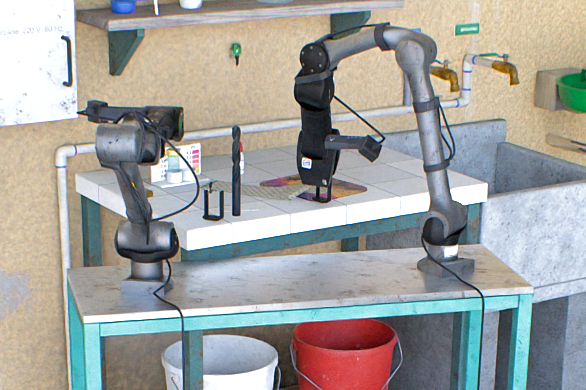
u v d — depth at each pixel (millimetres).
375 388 3841
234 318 3021
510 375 3247
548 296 3983
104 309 2975
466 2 4153
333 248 4174
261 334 4132
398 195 3539
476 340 3489
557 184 3904
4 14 3272
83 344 2976
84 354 2972
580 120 4527
